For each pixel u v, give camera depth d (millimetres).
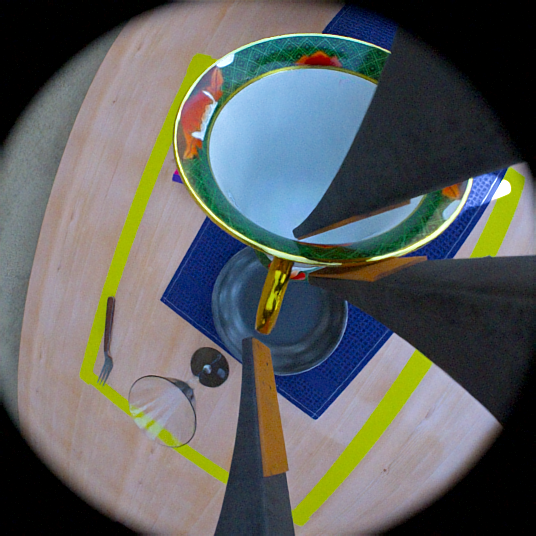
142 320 484
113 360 515
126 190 472
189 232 442
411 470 371
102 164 484
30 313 585
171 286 457
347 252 73
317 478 416
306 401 407
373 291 56
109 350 515
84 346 536
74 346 546
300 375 406
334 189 58
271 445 70
